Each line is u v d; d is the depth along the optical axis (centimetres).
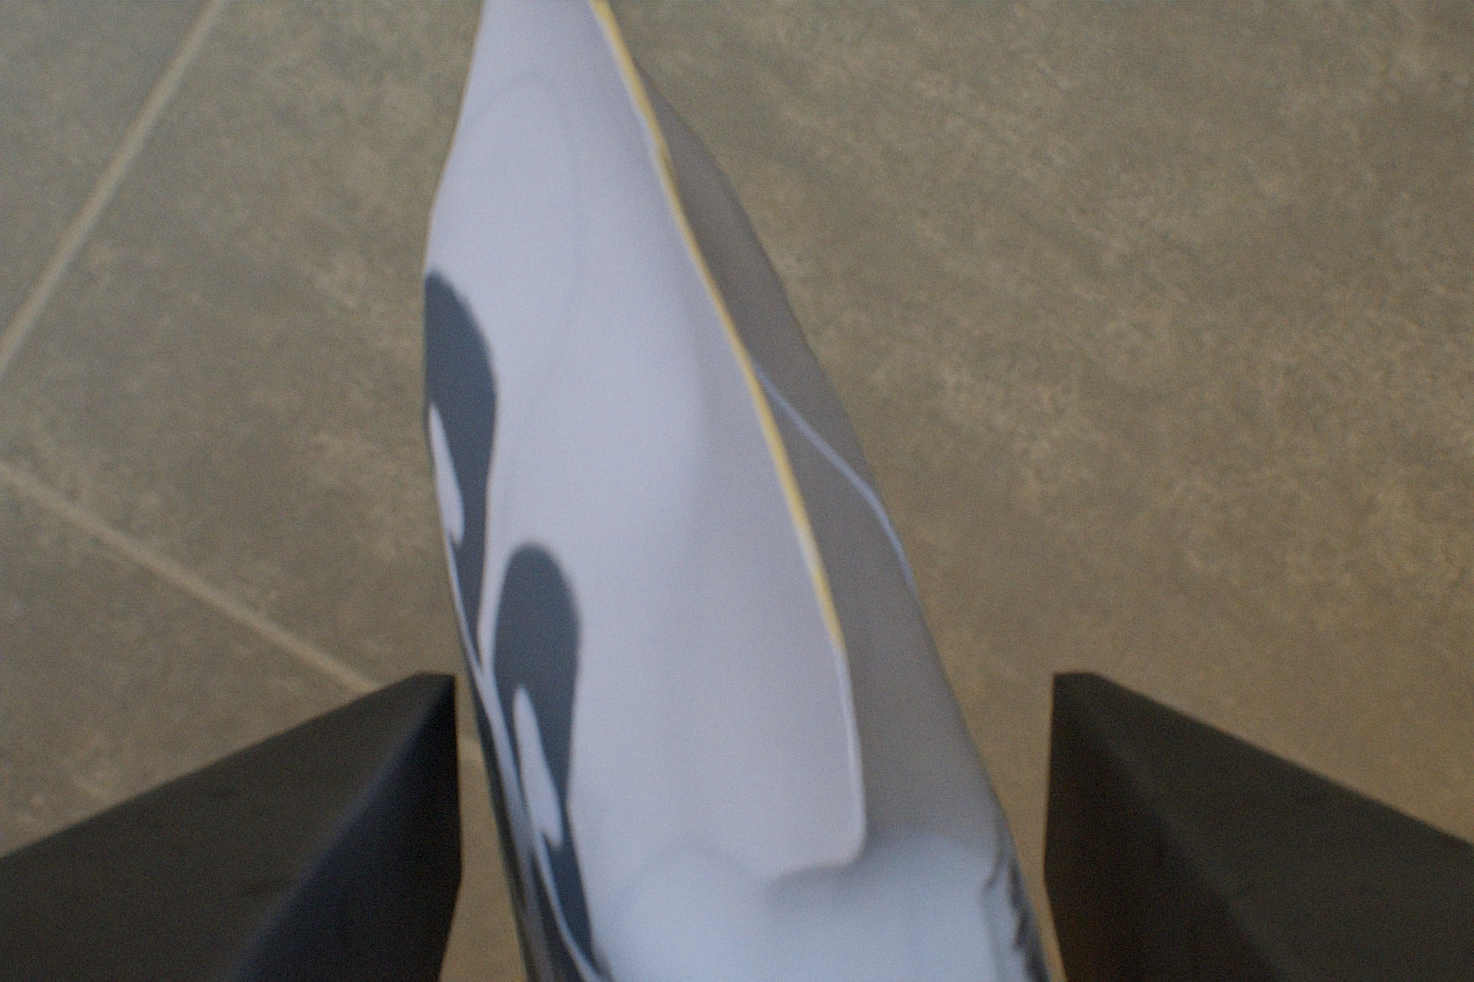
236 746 45.3
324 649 45.2
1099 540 45.8
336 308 44.8
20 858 11.7
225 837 12.0
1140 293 45.5
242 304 44.7
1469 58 45.4
